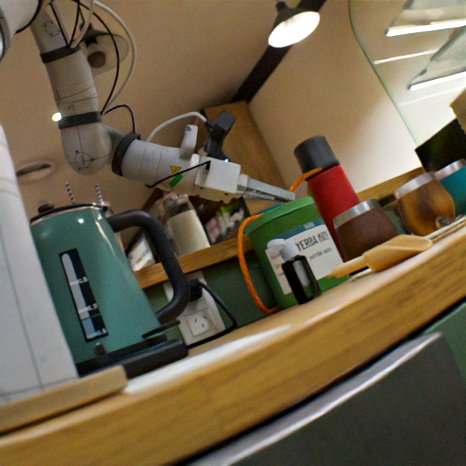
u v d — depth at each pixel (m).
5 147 0.366
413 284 0.318
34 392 0.261
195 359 0.347
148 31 2.447
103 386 0.281
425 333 0.301
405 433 0.237
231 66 3.123
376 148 2.458
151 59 2.683
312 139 0.961
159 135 3.619
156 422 0.226
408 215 0.722
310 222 0.793
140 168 0.841
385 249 0.445
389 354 0.289
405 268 0.327
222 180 0.851
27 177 3.315
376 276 0.423
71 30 2.197
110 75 2.657
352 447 0.225
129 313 0.563
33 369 0.269
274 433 0.224
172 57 2.751
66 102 0.812
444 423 0.246
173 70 2.881
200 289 0.819
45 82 2.465
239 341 0.354
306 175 0.909
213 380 0.247
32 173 3.283
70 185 3.790
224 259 0.877
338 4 2.519
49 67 0.802
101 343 0.527
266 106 3.226
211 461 0.214
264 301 0.881
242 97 3.429
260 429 0.243
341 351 0.278
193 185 0.848
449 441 0.240
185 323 0.809
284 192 0.877
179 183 0.844
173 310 0.638
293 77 2.941
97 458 0.208
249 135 3.268
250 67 3.240
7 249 0.305
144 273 0.817
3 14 0.424
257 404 0.247
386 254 0.444
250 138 3.258
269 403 0.249
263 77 3.180
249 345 0.288
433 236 0.507
